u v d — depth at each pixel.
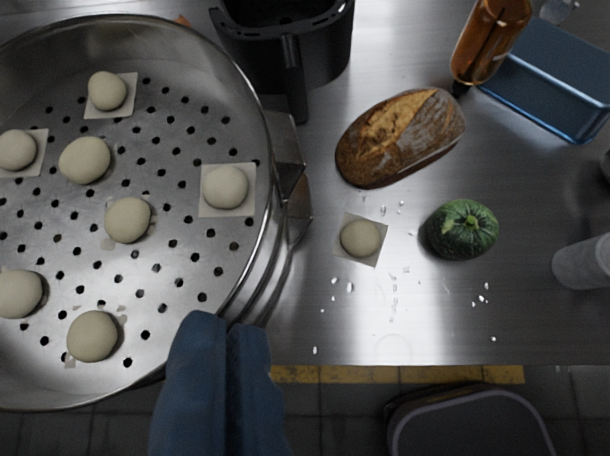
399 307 0.574
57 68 0.558
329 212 0.627
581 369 1.226
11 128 0.562
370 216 0.618
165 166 0.516
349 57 0.689
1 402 0.375
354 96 0.683
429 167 0.630
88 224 0.504
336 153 0.622
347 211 0.625
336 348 0.567
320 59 0.617
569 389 1.214
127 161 0.525
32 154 0.533
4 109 0.555
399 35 0.708
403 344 0.559
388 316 0.572
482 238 0.512
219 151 0.513
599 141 0.611
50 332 0.469
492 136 0.633
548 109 0.604
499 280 0.569
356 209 0.624
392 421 1.076
